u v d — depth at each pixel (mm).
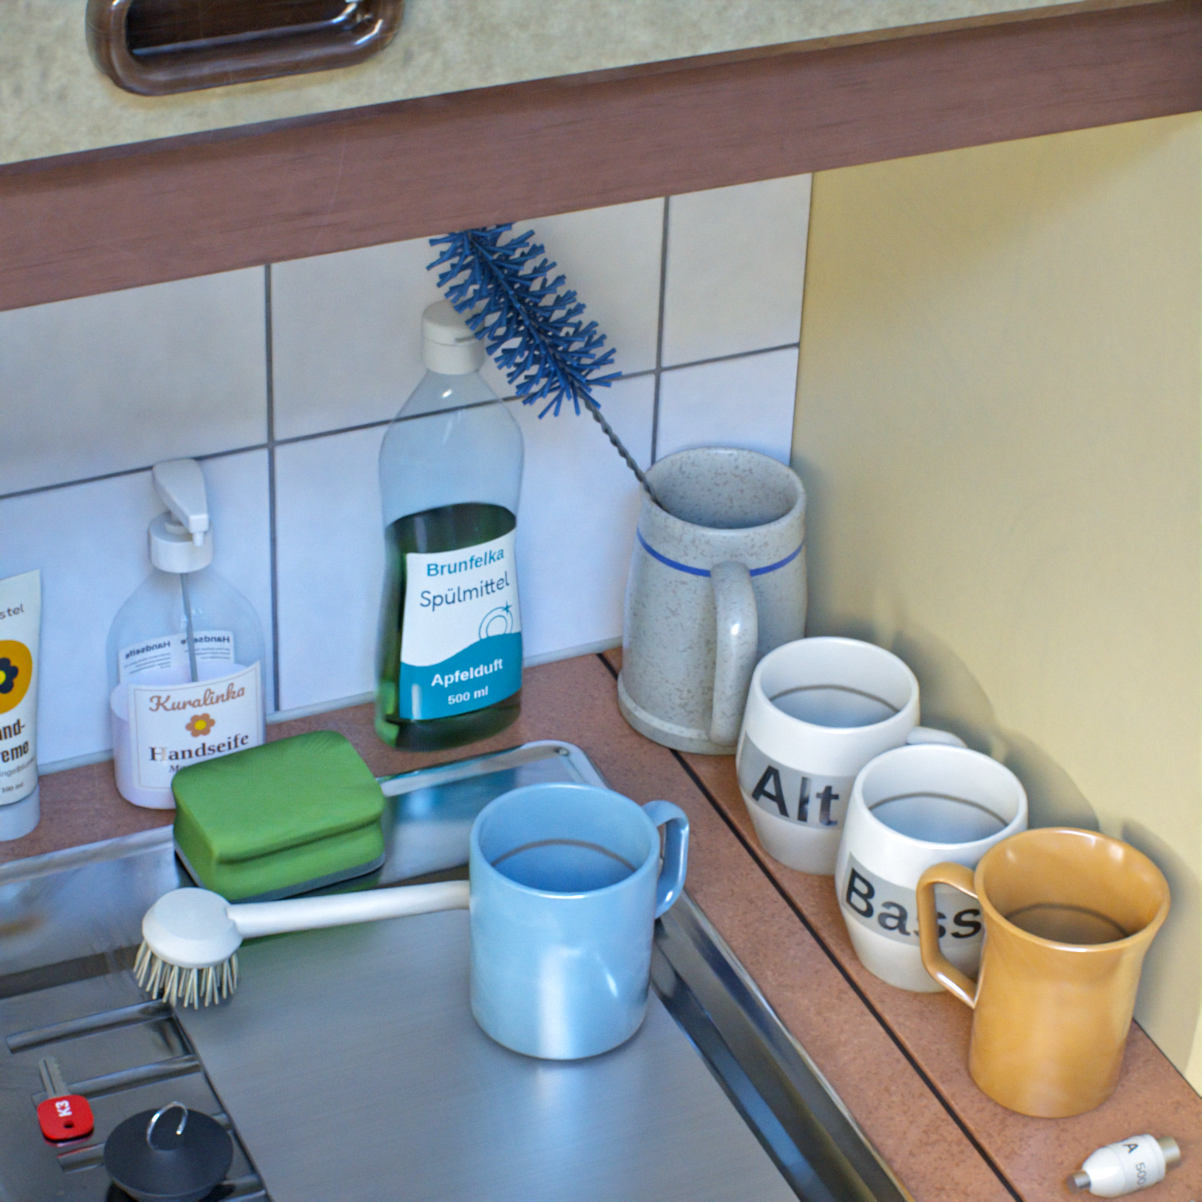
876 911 1425
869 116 1167
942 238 1467
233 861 1469
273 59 1012
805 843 1505
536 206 1128
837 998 1451
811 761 1477
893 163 1496
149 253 1074
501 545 1548
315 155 1080
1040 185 1376
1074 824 1463
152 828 1537
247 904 1431
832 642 1530
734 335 1606
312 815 1481
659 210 1547
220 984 1441
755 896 1511
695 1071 1405
